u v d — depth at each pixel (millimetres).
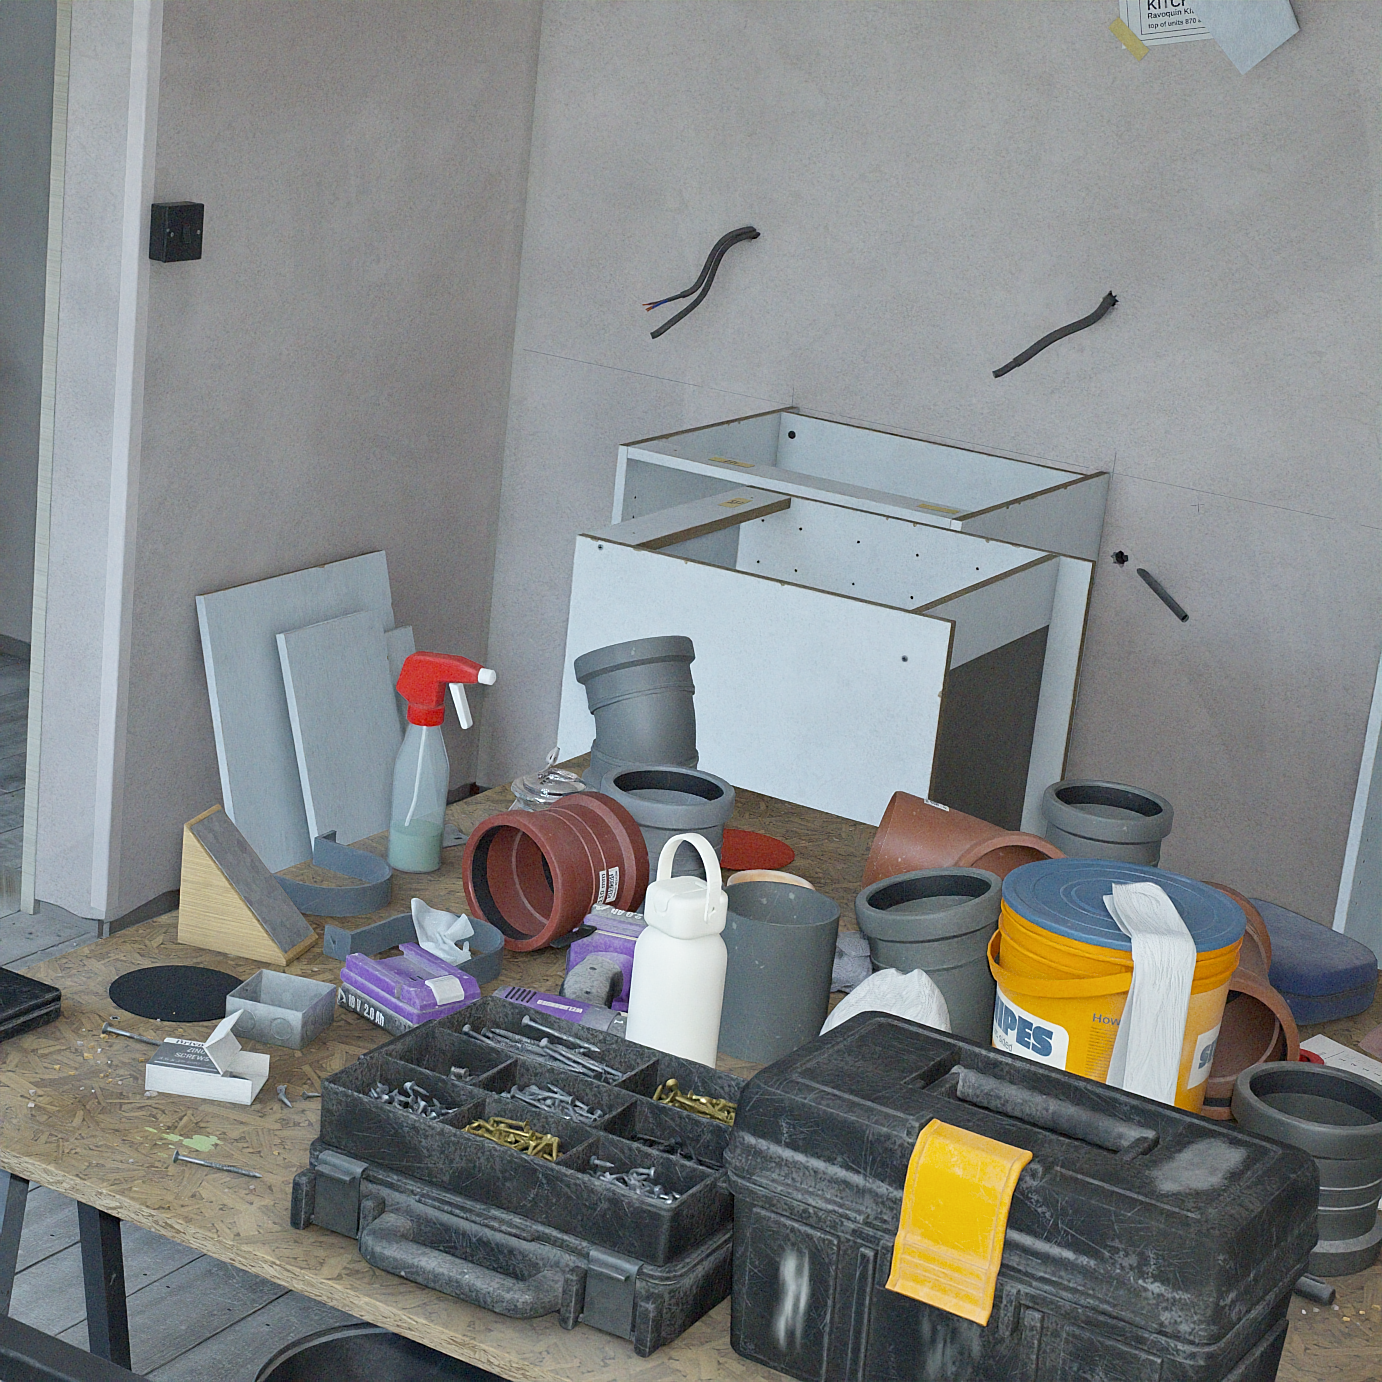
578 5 5052
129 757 4579
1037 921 2250
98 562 4480
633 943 2563
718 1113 2183
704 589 3813
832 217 4873
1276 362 4519
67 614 4535
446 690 5328
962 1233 1877
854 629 3714
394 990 2476
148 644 4556
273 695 4762
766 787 3825
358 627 4901
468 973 2599
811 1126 1939
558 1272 2041
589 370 5183
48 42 5694
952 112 4723
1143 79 4545
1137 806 2982
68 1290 3543
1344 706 4568
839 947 2721
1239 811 4694
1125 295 4628
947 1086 1998
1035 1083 2032
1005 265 4726
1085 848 2899
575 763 3277
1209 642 4666
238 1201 2169
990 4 4654
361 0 4645
